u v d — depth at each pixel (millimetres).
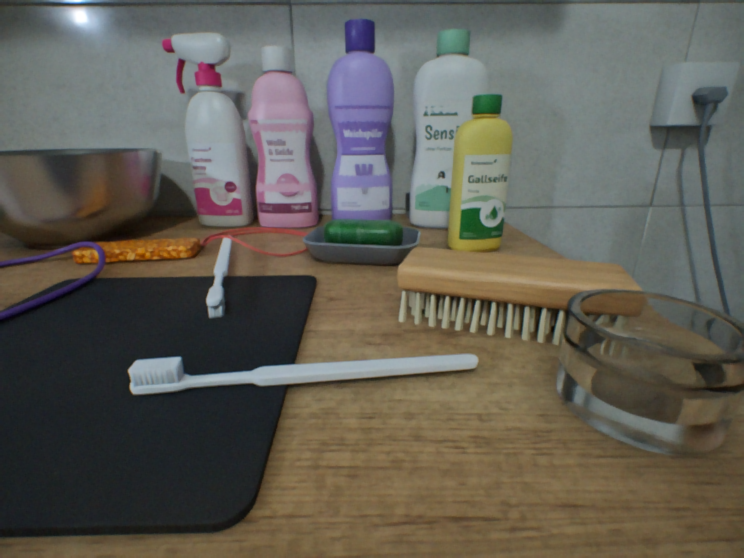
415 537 127
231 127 517
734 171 643
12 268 394
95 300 305
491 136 388
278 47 483
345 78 490
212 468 149
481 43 573
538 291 238
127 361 221
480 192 405
